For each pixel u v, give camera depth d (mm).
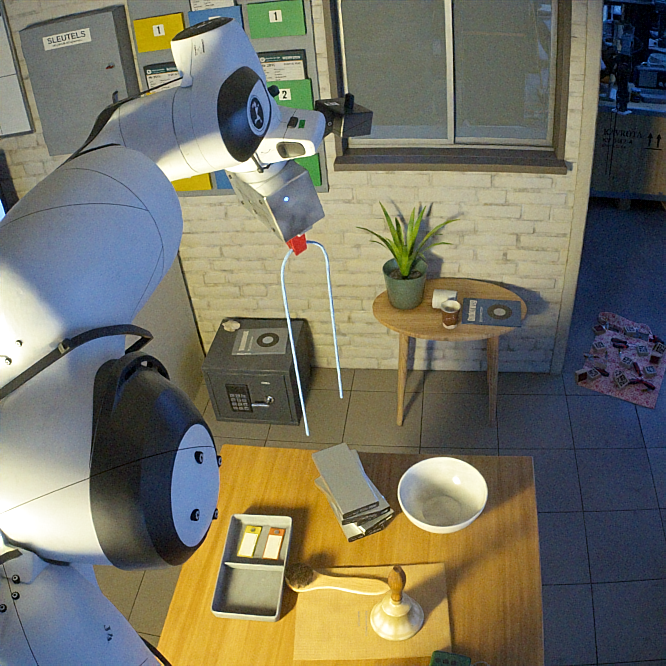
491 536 1021
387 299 2348
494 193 2208
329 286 926
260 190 724
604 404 2511
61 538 292
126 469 287
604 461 2274
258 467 1182
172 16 1890
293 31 1895
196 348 2732
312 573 961
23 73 2083
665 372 2621
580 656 1665
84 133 2122
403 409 2479
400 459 1175
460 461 1074
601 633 1715
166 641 893
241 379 2432
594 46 1802
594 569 1909
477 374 2722
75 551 298
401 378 2369
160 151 581
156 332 2323
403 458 1176
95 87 2004
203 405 2687
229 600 951
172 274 2457
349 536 1029
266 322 2622
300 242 839
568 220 2233
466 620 899
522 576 951
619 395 2534
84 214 335
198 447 322
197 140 571
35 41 1899
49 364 306
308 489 1133
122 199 362
